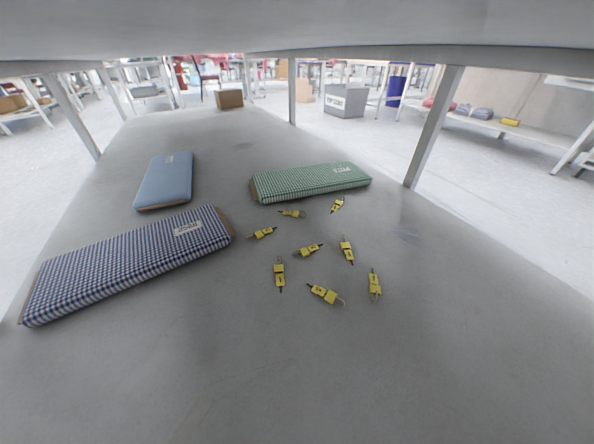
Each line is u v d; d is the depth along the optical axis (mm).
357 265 620
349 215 808
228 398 373
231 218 794
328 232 733
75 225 762
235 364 418
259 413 356
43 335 447
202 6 227
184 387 384
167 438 326
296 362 422
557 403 348
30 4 161
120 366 407
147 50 968
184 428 337
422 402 364
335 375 403
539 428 323
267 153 1297
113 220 786
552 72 466
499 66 554
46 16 205
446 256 643
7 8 162
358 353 434
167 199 828
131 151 1372
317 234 725
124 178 1061
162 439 324
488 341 443
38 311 445
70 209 846
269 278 585
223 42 754
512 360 410
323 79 4912
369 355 431
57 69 1079
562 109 1913
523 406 349
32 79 3899
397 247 676
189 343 448
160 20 290
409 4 213
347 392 381
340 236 717
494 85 2348
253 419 350
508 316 486
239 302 528
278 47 1222
